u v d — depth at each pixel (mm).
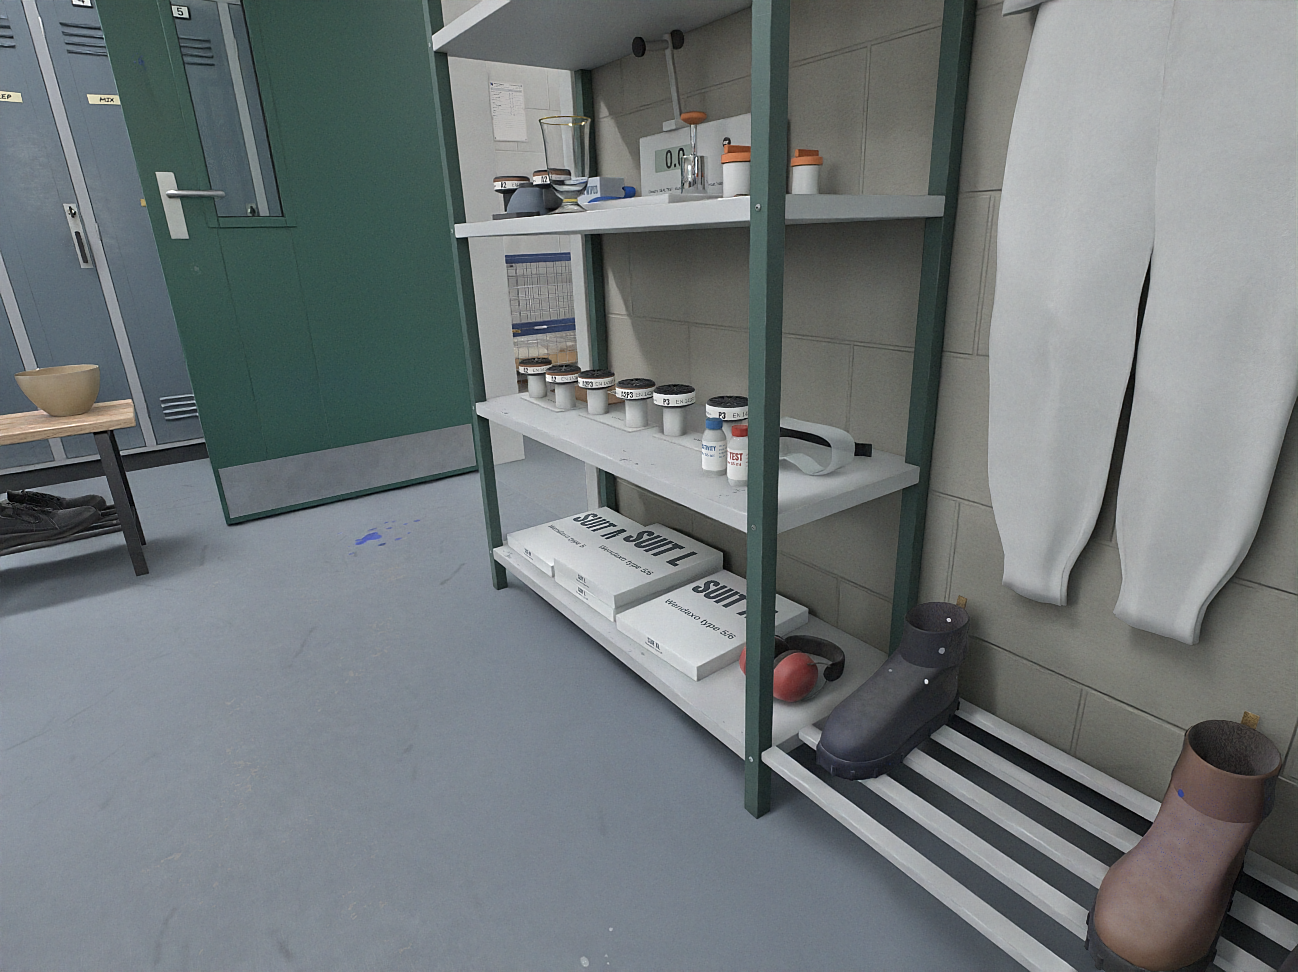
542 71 3983
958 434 1087
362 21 2196
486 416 1635
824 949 888
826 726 1007
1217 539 802
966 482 1094
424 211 2441
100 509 2035
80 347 2745
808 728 1098
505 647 1577
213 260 2121
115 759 1267
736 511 966
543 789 1164
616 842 1056
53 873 1036
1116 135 767
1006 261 896
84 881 1021
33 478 2781
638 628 1345
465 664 1518
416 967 883
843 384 1247
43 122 2532
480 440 1704
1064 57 800
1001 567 1077
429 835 1081
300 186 2207
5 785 1213
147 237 2783
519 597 1797
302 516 2395
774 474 918
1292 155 665
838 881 981
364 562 2028
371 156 2303
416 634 1642
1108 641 971
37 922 961
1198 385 770
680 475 1114
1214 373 757
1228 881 743
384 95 2282
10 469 2711
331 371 2391
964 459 1088
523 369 1652
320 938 925
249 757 1261
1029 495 949
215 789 1188
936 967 862
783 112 780
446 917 948
